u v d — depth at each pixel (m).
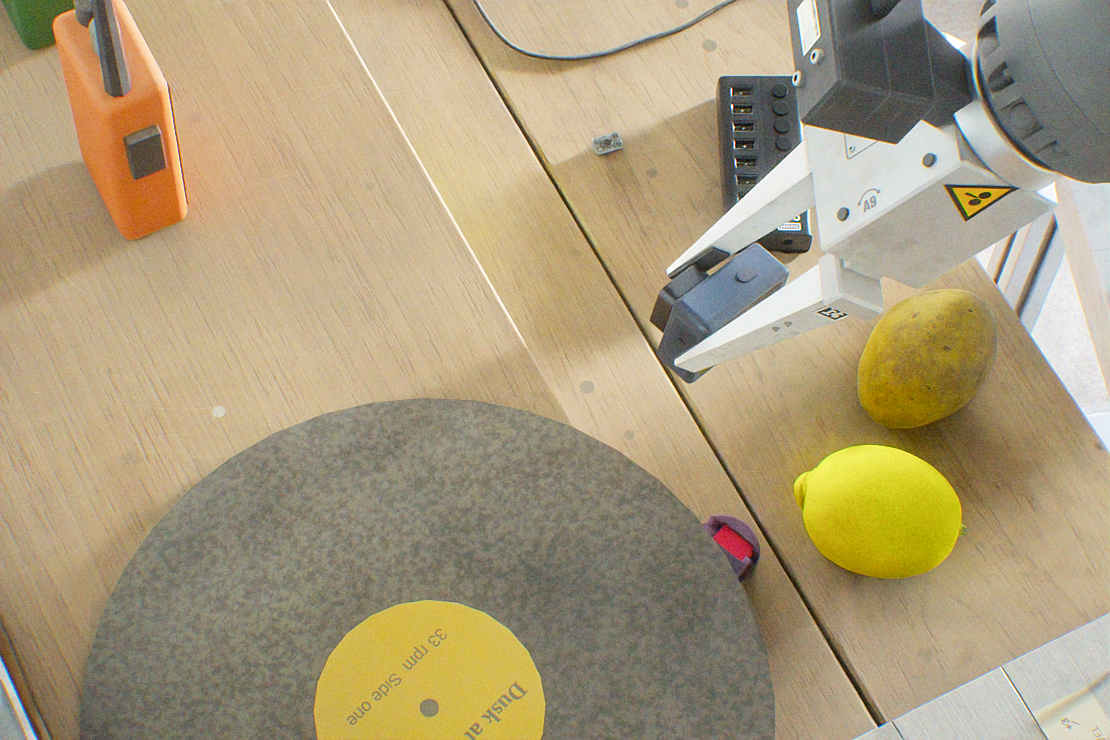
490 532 1.166
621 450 1.572
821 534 1.502
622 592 1.155
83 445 1.184
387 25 1.713
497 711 1.126
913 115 1.041
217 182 1.253
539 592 1.153
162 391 1.199
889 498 1.484
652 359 1.603
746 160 1.647
